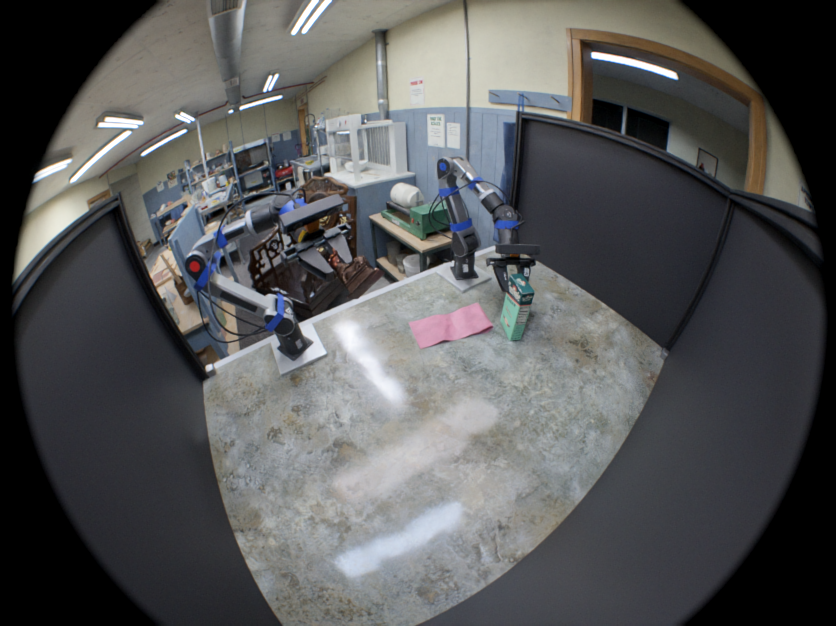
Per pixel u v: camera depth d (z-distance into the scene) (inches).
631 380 25.00
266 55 56.36
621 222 28.10
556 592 5.45
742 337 5.67
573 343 30.12
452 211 34.95
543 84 37.50
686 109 45.38
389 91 78.46
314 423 23.50
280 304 26.03
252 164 204.71
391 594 11.79
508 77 42.69
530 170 37.14
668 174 18.80
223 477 17.77
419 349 30.49
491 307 35.51
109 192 77.09
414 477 19.81
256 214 19.11
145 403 11.97
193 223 39.51
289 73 96.18
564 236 37.57
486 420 23.63
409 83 68.31
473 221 77.35
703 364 10.30
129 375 10.99
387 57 68.29
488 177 64.72
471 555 14.32
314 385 26.86
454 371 28.08
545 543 13.20
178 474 11.84
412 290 38.62
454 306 35.82
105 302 9.54
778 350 2.14
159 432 12.25
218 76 55.28
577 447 20.35
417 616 10.17
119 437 7.07
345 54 85.33
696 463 4.81
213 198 105.29
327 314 35.45
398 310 35.50
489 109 52.52
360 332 32.66
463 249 35.94
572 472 18.59
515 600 7.02
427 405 25.16
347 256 19.06
